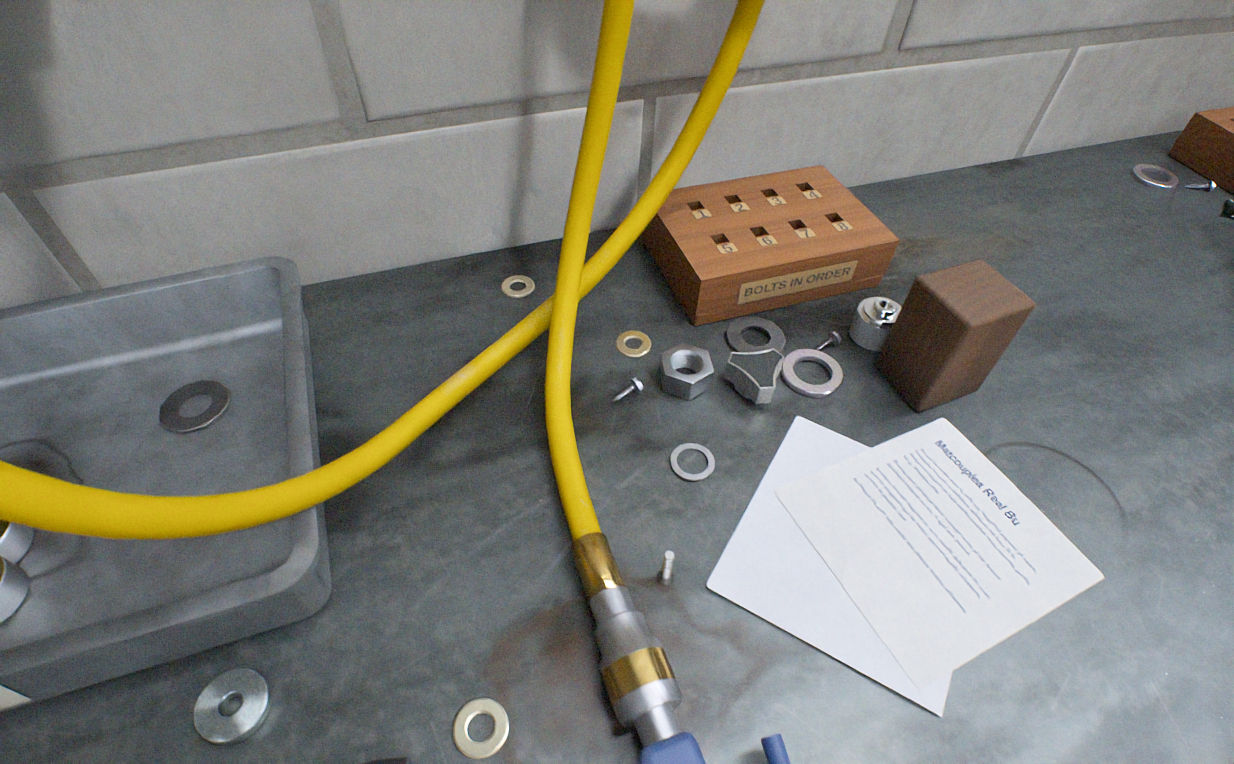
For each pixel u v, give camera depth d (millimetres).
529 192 482
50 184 377
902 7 467
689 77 456
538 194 486
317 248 461
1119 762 265
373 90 395
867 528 335
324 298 452
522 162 462
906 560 323
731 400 395
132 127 368
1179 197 559
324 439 371
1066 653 295
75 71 339
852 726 274
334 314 441
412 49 384
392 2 363
